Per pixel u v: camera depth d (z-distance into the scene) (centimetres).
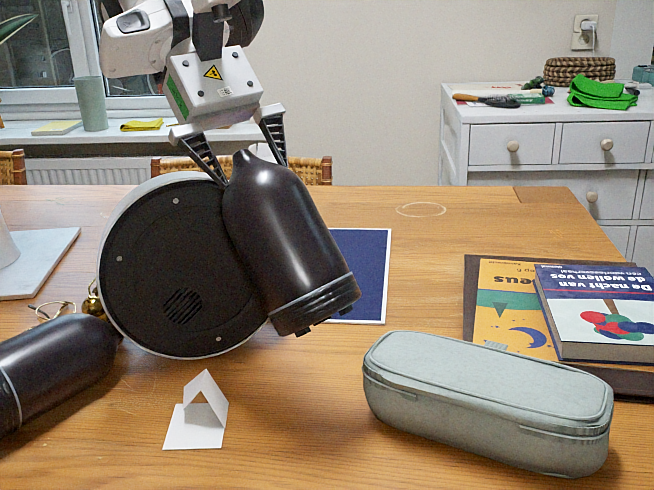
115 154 249.8
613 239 187.2
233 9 71.7
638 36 224.9
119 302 69.4
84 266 102.6
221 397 65.7
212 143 253.1
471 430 56.5
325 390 68.7
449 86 222.0
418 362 59.9
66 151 259.5
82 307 74.5
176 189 68.2
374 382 60.6
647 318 72.3
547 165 178.4
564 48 228.5
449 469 56.9
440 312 83.9
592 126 173.1
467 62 233.1
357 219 118.2
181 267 70.7
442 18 227.9
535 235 107.6
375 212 121.4
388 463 57.9
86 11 256.1
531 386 55.7
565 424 51.9
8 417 59.9
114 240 67.4
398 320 82.3
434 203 125.0
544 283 81.5
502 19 226.4
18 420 61.1
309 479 56.4
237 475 57.2
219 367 73.7
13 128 256.9
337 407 65.9
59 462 59.7
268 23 233.5
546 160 177.8
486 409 54.6
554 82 213.6
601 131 173.4
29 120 272.2
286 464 58.3
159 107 269.0
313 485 55.7
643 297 77.0
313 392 68.5
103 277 68.3
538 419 52.6
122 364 75.1
